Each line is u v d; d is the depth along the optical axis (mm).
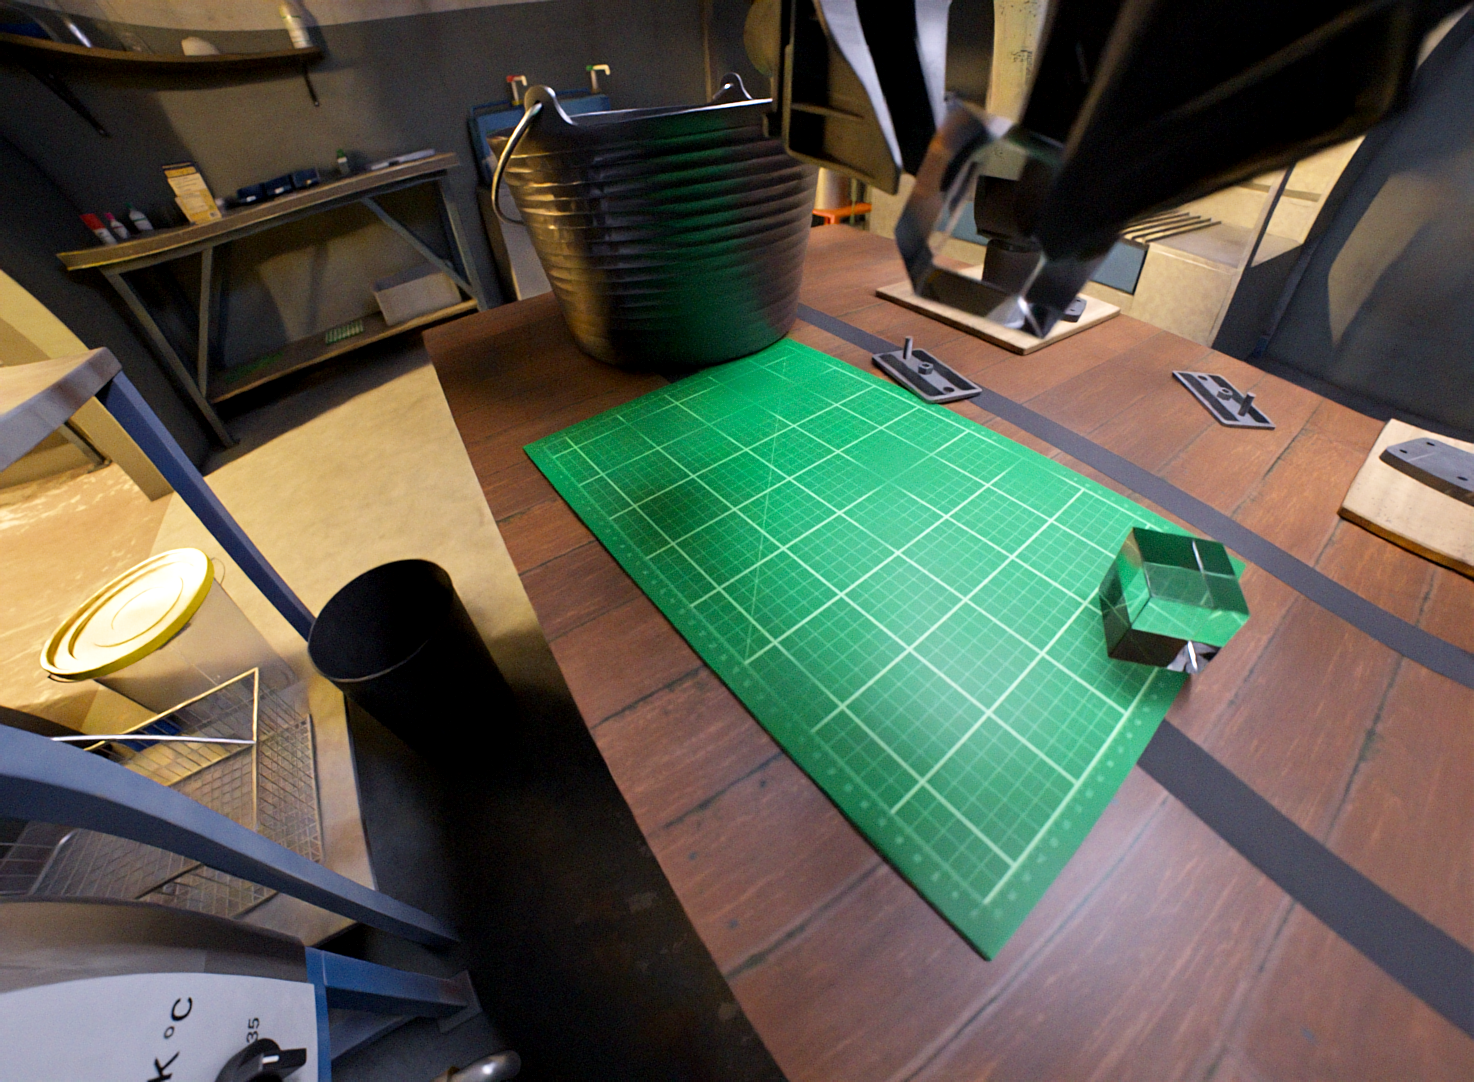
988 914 182
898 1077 148
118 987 233
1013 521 341
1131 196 126
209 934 347
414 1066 623
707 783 233
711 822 220
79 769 310
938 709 249
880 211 2383
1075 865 194
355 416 2124
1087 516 341
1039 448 405
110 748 994
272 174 1985
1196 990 154
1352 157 1436
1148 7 92
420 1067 622
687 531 352
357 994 485
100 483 1933
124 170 1701
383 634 969
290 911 606
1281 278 1669
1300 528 322
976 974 170
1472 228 1496
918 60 200
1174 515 340
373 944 745
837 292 676
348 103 2007
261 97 1814
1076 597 292
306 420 2149
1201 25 96
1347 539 310
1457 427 1669
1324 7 90
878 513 354
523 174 399
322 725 830
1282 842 185
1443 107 1461
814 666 272
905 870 198
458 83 2215
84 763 315
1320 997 150
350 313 2519
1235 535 322
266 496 1733
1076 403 452
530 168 389
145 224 1716
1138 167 120
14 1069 203
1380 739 211
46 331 1370
